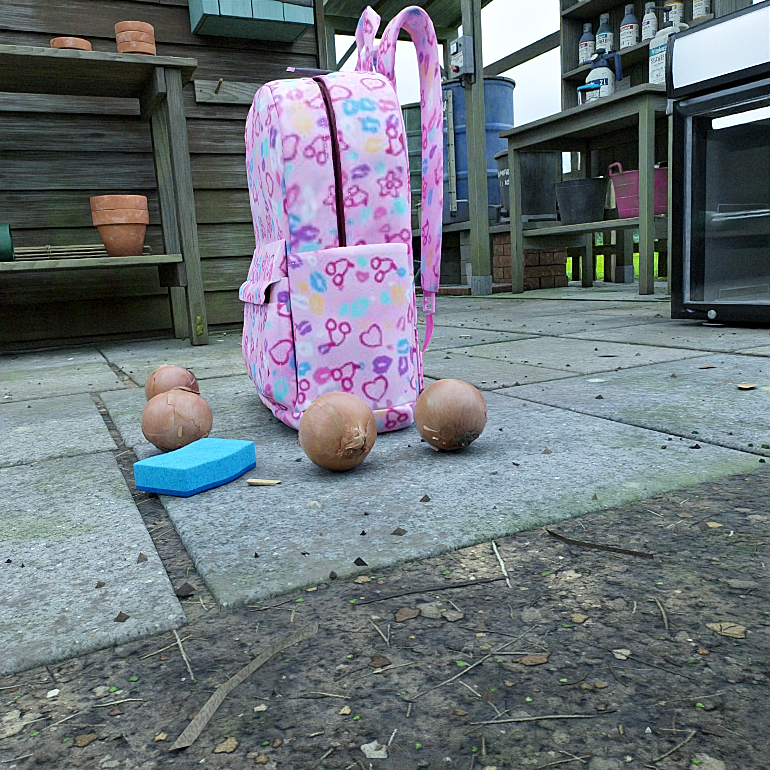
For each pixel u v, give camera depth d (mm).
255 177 890
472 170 3721
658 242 4174
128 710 320
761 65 1471
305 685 330
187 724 307
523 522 509
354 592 423
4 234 1844
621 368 1154
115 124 2217
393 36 818
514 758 273
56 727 310
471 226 3797
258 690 329
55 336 2208
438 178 817
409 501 569
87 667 359
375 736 291
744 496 541
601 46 3582
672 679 316
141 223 1930
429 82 837
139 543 512
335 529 517
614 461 644
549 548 469
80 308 2238
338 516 544
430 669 338
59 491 657
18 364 1790
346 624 386
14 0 2056
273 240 843
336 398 645
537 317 2259
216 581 441
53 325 2205
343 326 760
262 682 335
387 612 396
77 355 1927
